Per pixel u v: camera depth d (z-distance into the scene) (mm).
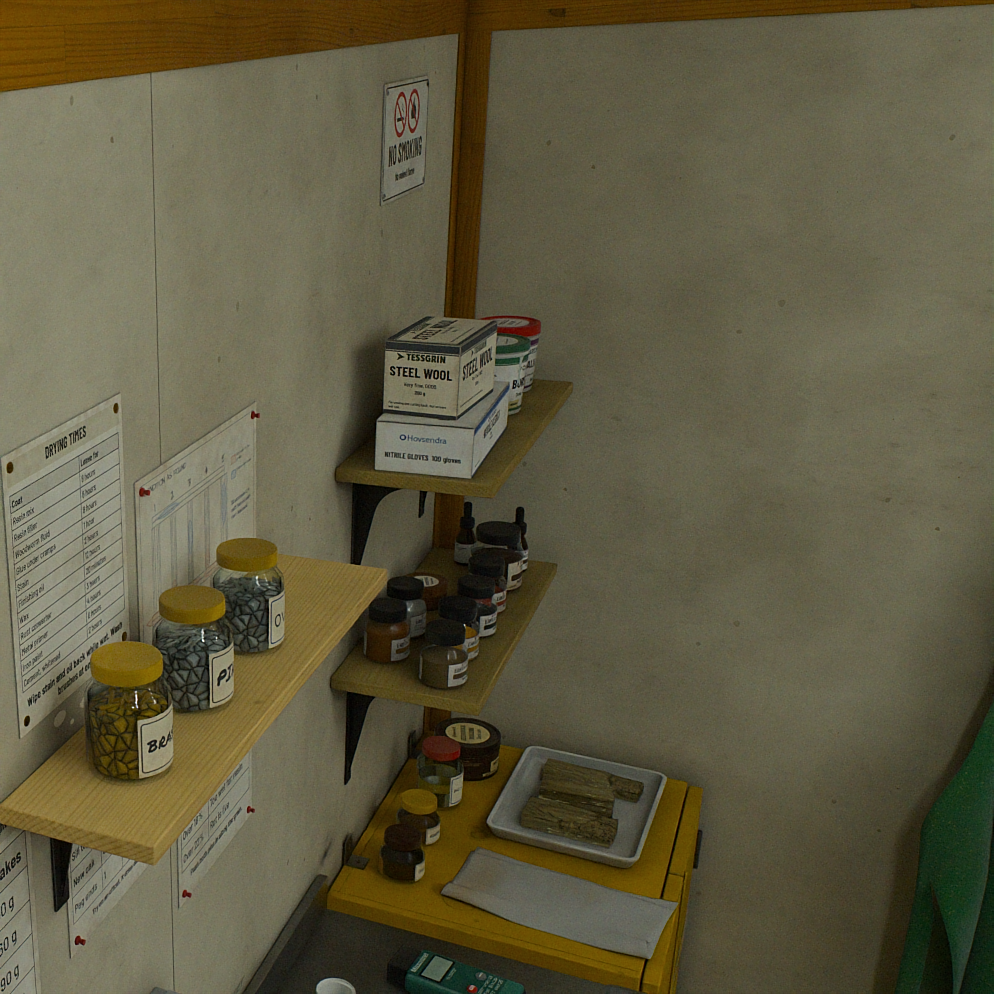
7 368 1004
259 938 1723
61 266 1054
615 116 1937
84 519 1142
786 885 2185
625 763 2253
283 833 1752
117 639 1231
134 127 1129
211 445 1363
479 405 1728
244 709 1203
